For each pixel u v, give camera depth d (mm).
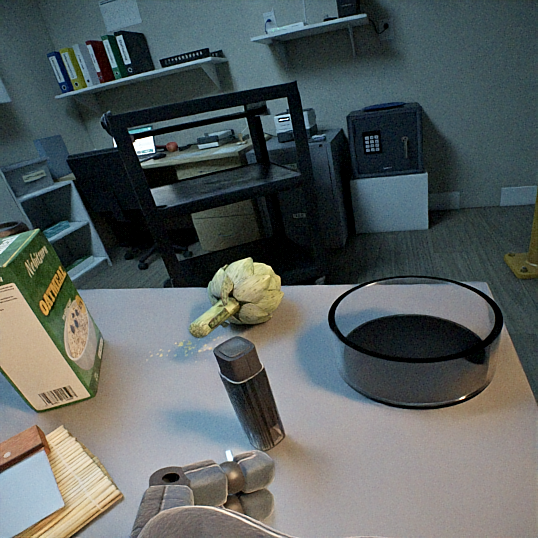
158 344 487
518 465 261
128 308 593
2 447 328
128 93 2748
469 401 322
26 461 315
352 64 2299
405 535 233
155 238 1443
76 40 2612
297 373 394
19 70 2412
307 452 305
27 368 370
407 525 239
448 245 2133
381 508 253
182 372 427
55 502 275
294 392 370
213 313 417
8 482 297
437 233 2306
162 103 2731
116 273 2607
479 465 268
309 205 1588
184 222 3254
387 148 2191
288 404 357
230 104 1320
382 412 329
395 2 2063
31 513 269
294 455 305
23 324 348
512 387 327
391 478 272
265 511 162
